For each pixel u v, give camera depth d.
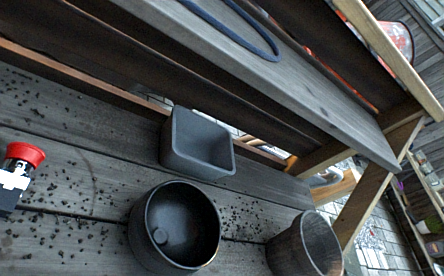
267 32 0.439
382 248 3.260
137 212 0.352
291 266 0.507
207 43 0.290
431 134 4.131
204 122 0.547
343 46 0.495
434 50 4.473
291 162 0.830
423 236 3.658
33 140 0.370
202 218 0.435
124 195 0.419
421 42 4.665
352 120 0.520
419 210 3.941
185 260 0.401
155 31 0.432
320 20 0.448
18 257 0.300
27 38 1.289
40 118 0.391
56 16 0.395
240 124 0.645
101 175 0.410
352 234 0.654
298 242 0.485
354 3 0.370
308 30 0.461
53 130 0.395
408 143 0.635
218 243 0.393
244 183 0.627
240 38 0.331
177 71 0.501
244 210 0.582
